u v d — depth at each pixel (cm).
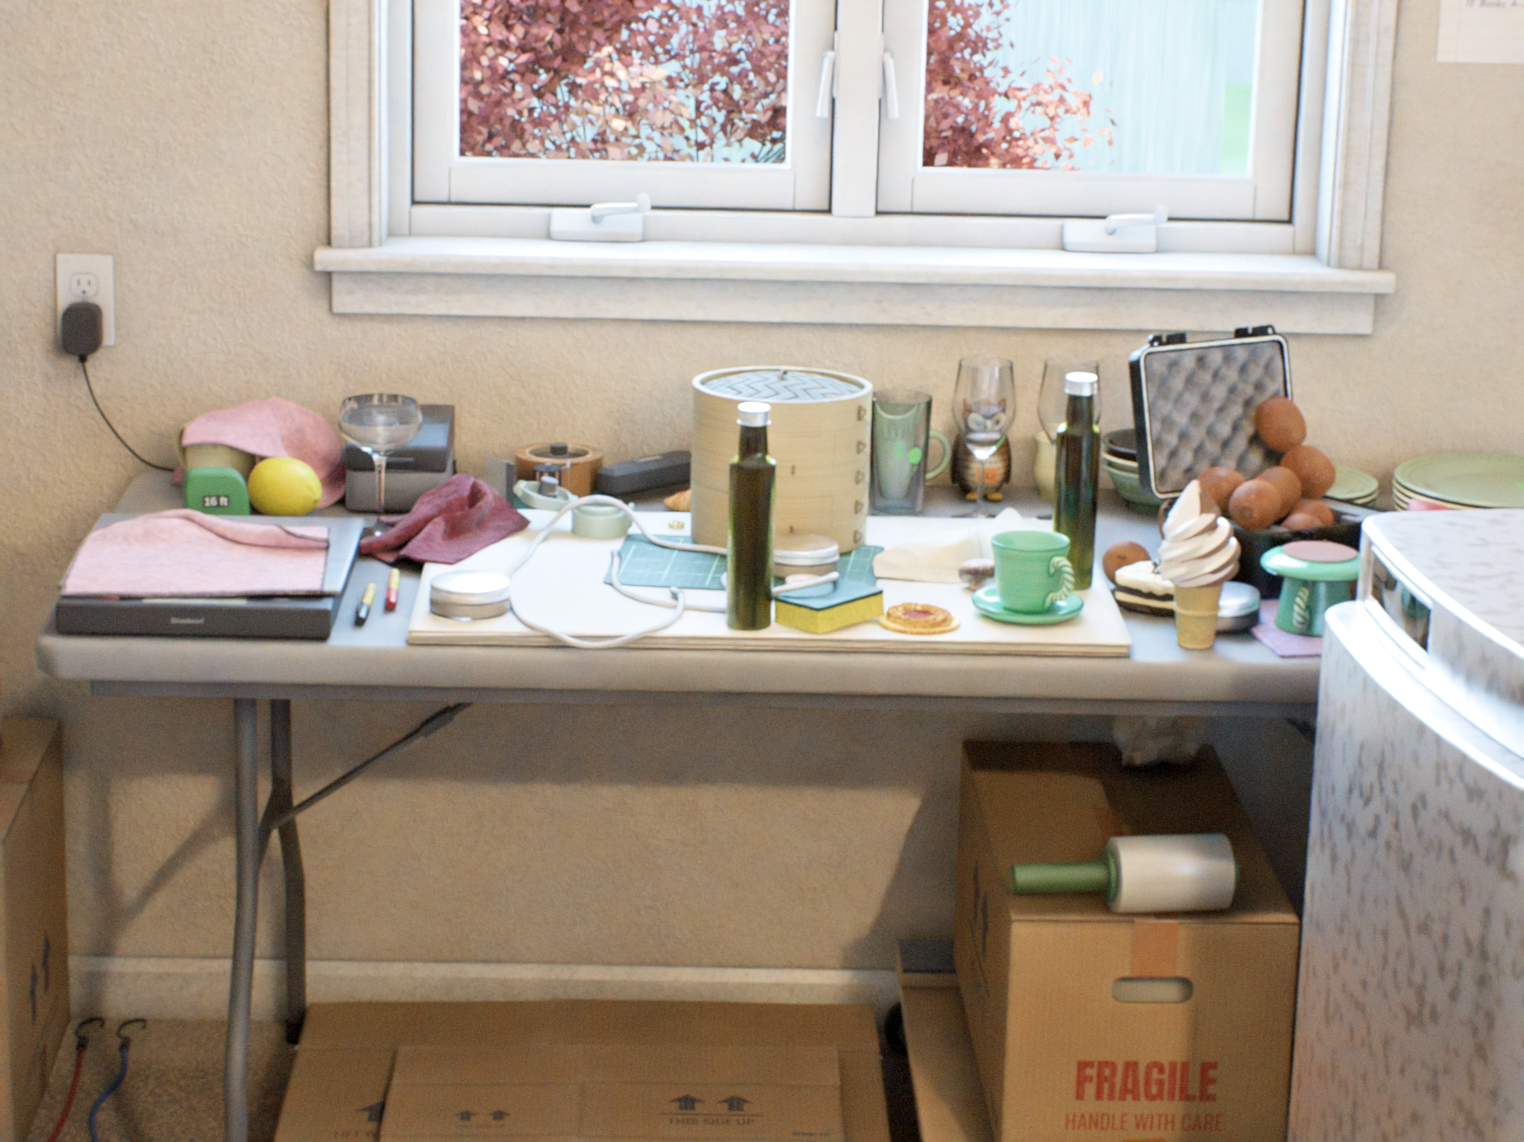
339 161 437.1
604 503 418.4
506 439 448.5
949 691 378.0
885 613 385.0
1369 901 329.6
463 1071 430.5
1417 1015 318.6
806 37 447.0
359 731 458.4
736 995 467.7
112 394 446.1
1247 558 399.2
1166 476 413.7
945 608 389.5
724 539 407.8
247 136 437.8
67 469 448.6
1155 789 432.3
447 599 380.2
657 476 437.7
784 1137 413.7
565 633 377.0
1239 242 451.9
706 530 409.7
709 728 459.1
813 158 451.1
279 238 441.2
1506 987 302.0
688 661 376.5
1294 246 452.3
